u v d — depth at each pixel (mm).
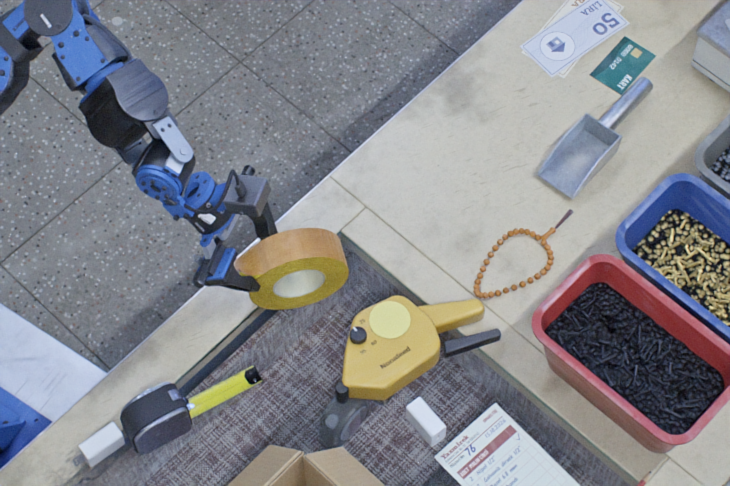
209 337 1973
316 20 3348
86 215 3123
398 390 1929
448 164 2092
